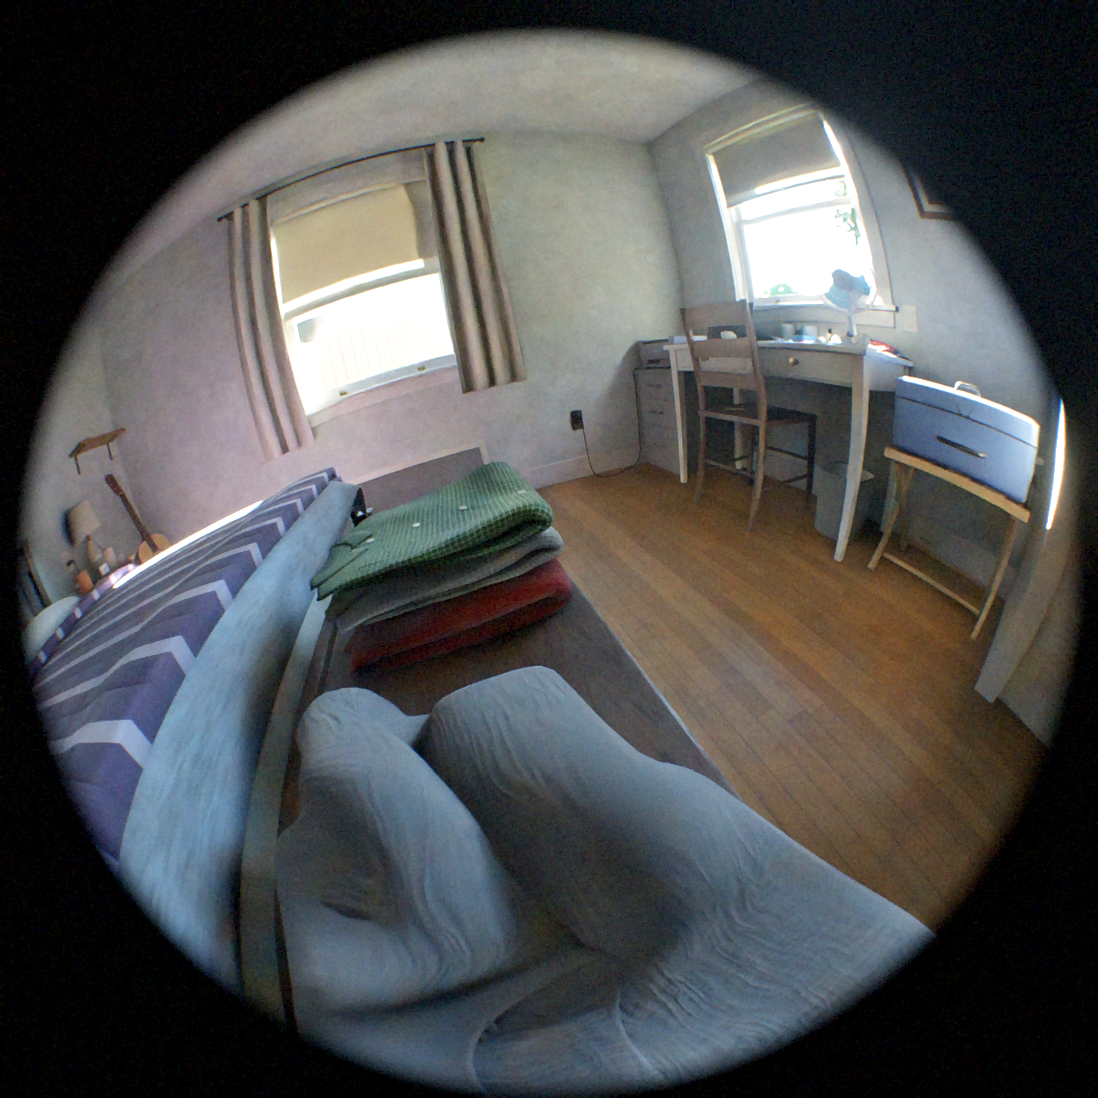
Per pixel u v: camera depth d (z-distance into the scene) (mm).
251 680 288
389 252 1315
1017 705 293
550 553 365
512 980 93
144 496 1264
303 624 464
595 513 1724
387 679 338
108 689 136
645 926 102
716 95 558
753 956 86
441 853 126
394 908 102
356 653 341
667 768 153
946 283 423
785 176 740
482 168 1174
